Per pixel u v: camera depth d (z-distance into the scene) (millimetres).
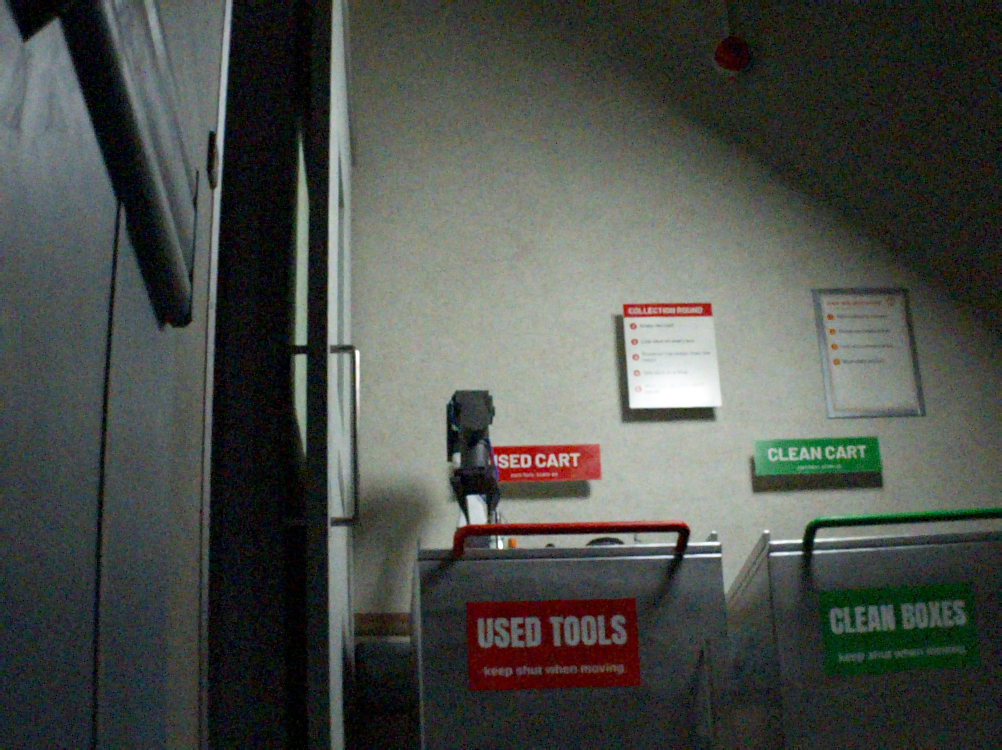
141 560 1191
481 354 3762
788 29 4175
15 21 799
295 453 2904
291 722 2597
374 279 3825
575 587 2851
